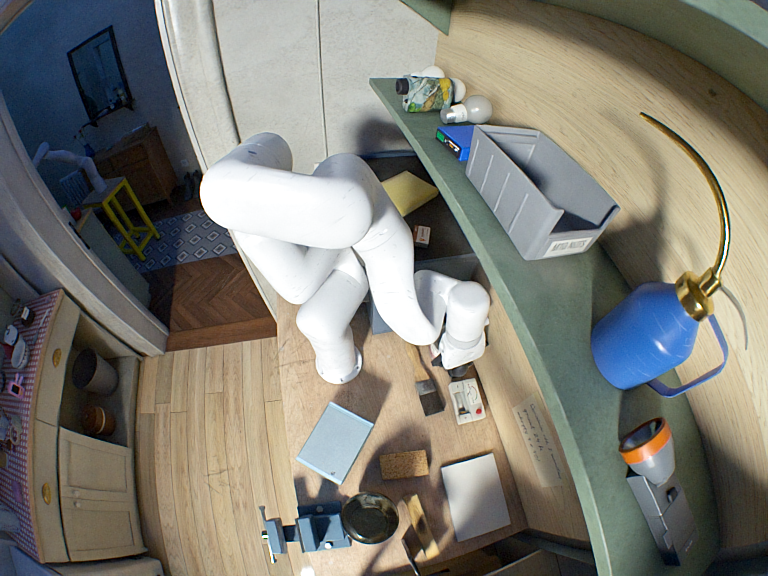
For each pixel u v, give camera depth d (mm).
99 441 866
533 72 336
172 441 1254
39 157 803
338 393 710
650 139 200
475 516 526
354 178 288
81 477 637
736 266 133
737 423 118
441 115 473
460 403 697
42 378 611
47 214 635
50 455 504
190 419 1352
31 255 640
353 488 572
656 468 126
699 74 109
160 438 1247
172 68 462
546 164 333
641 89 185
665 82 152
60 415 882
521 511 535
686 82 128
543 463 469
